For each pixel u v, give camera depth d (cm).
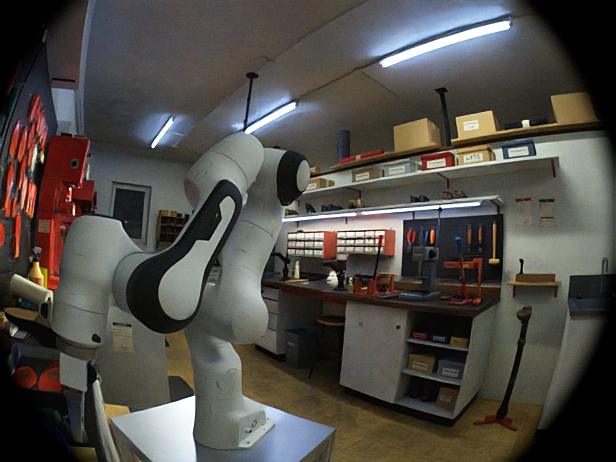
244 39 194.4
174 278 32.4
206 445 50.6
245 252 61.5
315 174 365.8
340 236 299.5
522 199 175.6
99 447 25.6
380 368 191.6
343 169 329.2
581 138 129.2
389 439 141.9
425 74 220.6
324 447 59.0
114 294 34.8
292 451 52.7
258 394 211.4
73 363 26.6
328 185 330.2
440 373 161.2
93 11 124.2
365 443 140.3
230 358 57.8
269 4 154.3
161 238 506.9
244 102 305.4
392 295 210.3
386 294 211.3
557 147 148.9
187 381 216.7
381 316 198.6
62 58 85.2
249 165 53.9
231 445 51.5
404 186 266.8
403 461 115.0
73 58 88.6
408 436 141.9
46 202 128.7
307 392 220.9
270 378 247.3
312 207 333.9
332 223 336.8
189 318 33.9
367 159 293.2
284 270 310.1
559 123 138.9
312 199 367.2
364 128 359.6
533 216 167.5
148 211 504.3
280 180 61.7
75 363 26.8
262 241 64.3
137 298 29.9
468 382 149.3
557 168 150.1
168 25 165.8
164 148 455.3
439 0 127.3
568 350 93.9
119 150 451.3
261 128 379.2
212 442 50.8
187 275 34.2
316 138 407.3
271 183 62.9
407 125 257.0
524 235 172.9
